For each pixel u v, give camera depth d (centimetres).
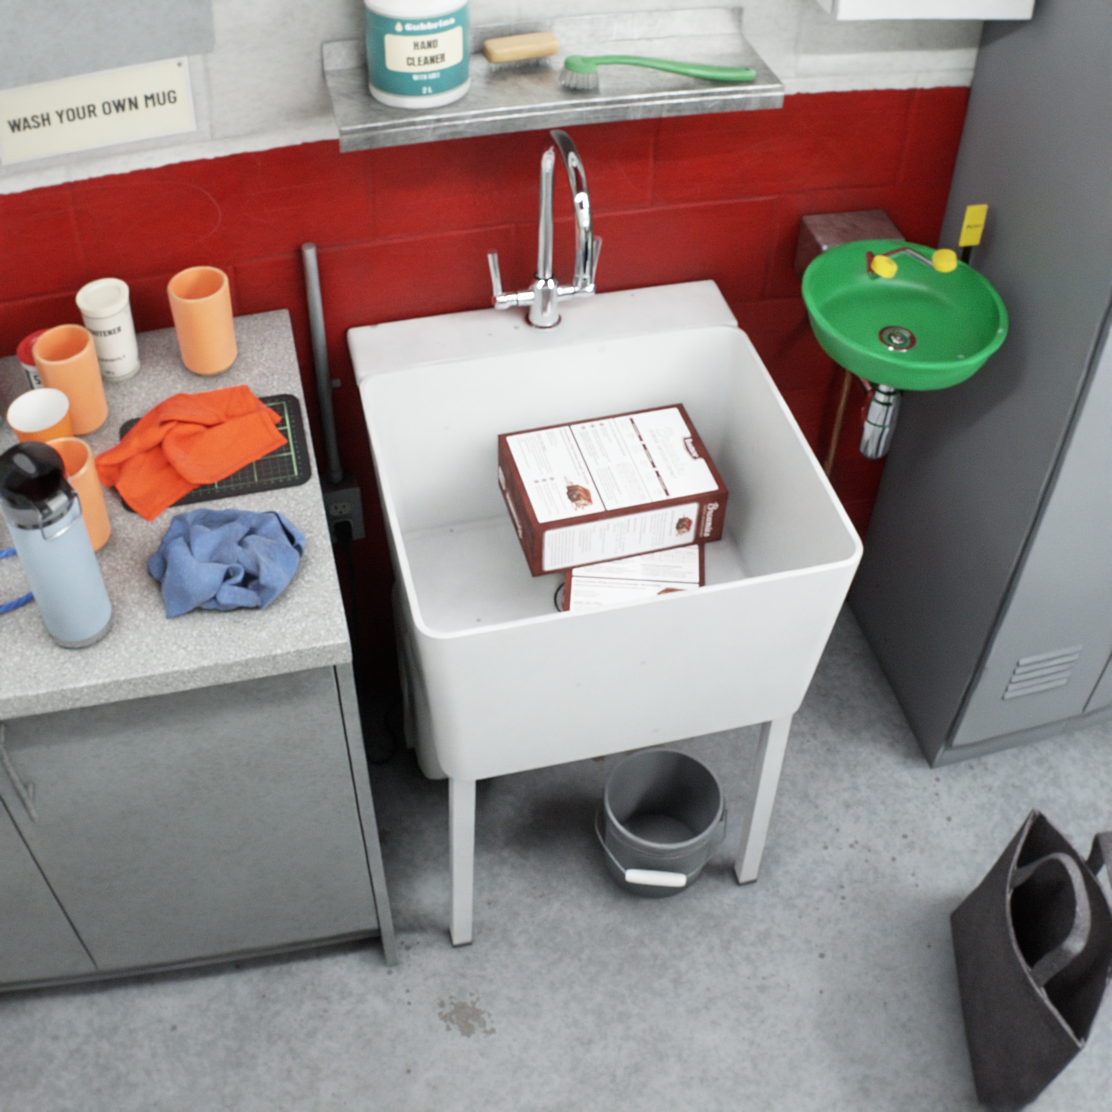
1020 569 205.1
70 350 169.8
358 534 221.3
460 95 159.5
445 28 151.1
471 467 204.8
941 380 180.5
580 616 160.3
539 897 228.9
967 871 231.9
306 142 173.1
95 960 197.3
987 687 227.1
